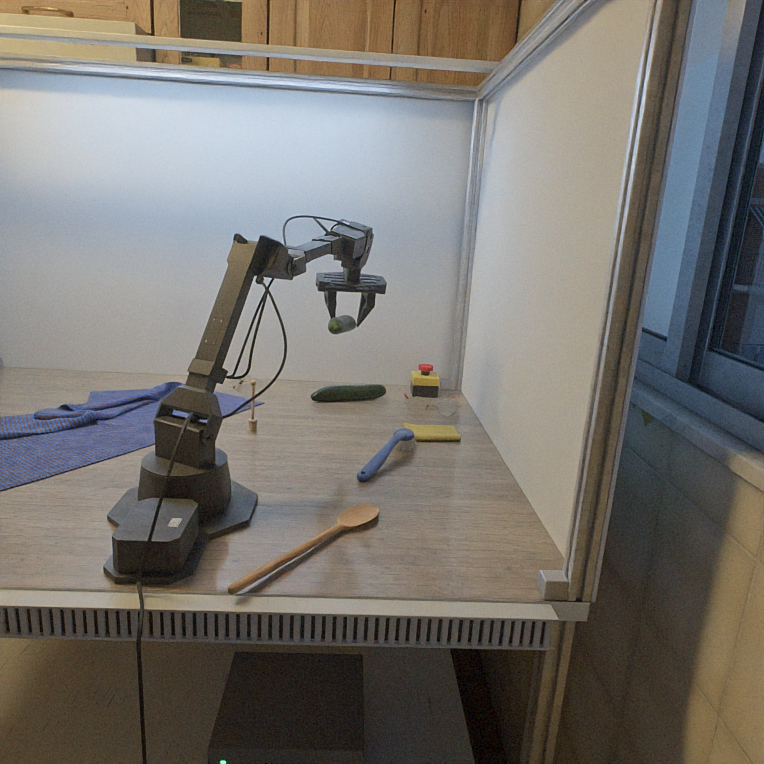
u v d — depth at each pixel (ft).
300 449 3.899
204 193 5.082
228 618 2.316
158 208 5.098
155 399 4.653
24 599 2.289
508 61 3.961
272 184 5.084
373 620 2.332
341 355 5.488
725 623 2.238
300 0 5.877
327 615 2.314
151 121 4.922
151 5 5.877
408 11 5.901
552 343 3.075
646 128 1.997
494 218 4.493
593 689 3.394
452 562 2.695
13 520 2.829
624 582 3.082
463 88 4.857
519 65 3.829
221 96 4.894
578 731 3.579
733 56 2.520
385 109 4.967
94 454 3.612
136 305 5.301
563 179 3.022
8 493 3.086
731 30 2.543
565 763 3.760
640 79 2.019
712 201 2.658
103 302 5.283
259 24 5.903
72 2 5.821
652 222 2.077
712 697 2.294
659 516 2.764
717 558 2.307
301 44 5.973
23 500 3.023
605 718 3.219
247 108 4.924
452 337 5.484
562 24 3.031
